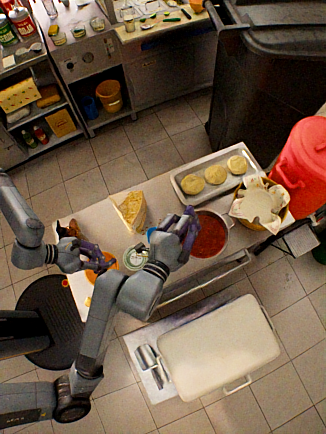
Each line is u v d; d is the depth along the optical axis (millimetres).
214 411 1412
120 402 1455
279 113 1348
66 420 593
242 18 988
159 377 1123
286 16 952
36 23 1515
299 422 1355
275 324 1596
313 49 932
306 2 1036
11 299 1729
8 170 2143
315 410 1373
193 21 1418
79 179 2077
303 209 1153
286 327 1583
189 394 863
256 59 985
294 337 1554
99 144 2199
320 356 1492
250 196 1008
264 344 917
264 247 1575
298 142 934
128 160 2120
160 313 1668
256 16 955
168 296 1708
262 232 959
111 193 2014
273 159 1892
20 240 620
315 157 892
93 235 986
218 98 1616
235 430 1361
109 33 1438
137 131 2230
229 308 980
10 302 1720
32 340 1196
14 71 1368
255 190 1014
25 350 1122
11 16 1309
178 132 2204
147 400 1456
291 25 935
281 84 1109
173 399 1453
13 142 1829
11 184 743
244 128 1456
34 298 1477
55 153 2194
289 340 1549
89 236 985
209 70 2125
